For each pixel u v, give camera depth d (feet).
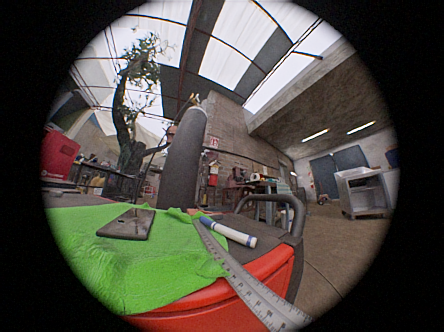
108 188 2.708
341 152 6.338
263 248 0.273
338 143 6.327
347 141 5.136
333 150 7.474
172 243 0.272
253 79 6.674
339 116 3.279
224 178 5.355
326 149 8.612
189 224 0.537
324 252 0.903
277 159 10.439
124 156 6.751
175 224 0.484
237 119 8.366
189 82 7.256
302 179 12.615
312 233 2.095
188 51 3.826
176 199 1.083
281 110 4.864
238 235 0.352
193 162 1.446
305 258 1.075
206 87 8.079
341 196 2.566
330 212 3.386
